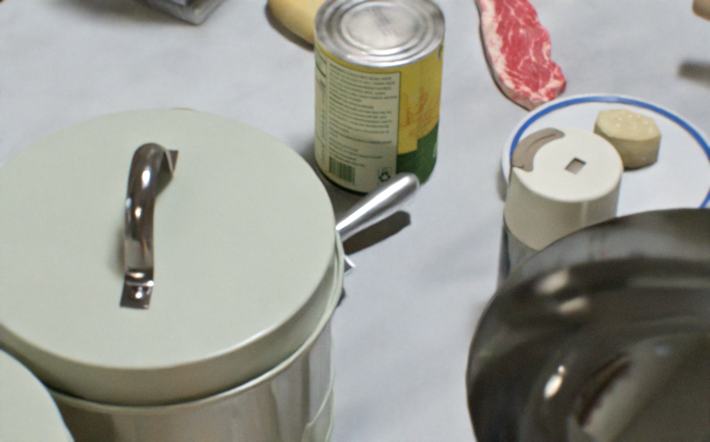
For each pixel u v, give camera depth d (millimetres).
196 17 1142
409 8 1003
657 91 1109
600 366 889
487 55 1124
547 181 888
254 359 694
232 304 699
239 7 1163
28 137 1068
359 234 1013
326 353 760
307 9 1127
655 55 1135
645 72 1122
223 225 730
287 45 1135
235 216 734
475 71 1120
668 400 896
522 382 857
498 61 1113
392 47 977
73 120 1079
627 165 1045
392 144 1003
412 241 1010
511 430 847
